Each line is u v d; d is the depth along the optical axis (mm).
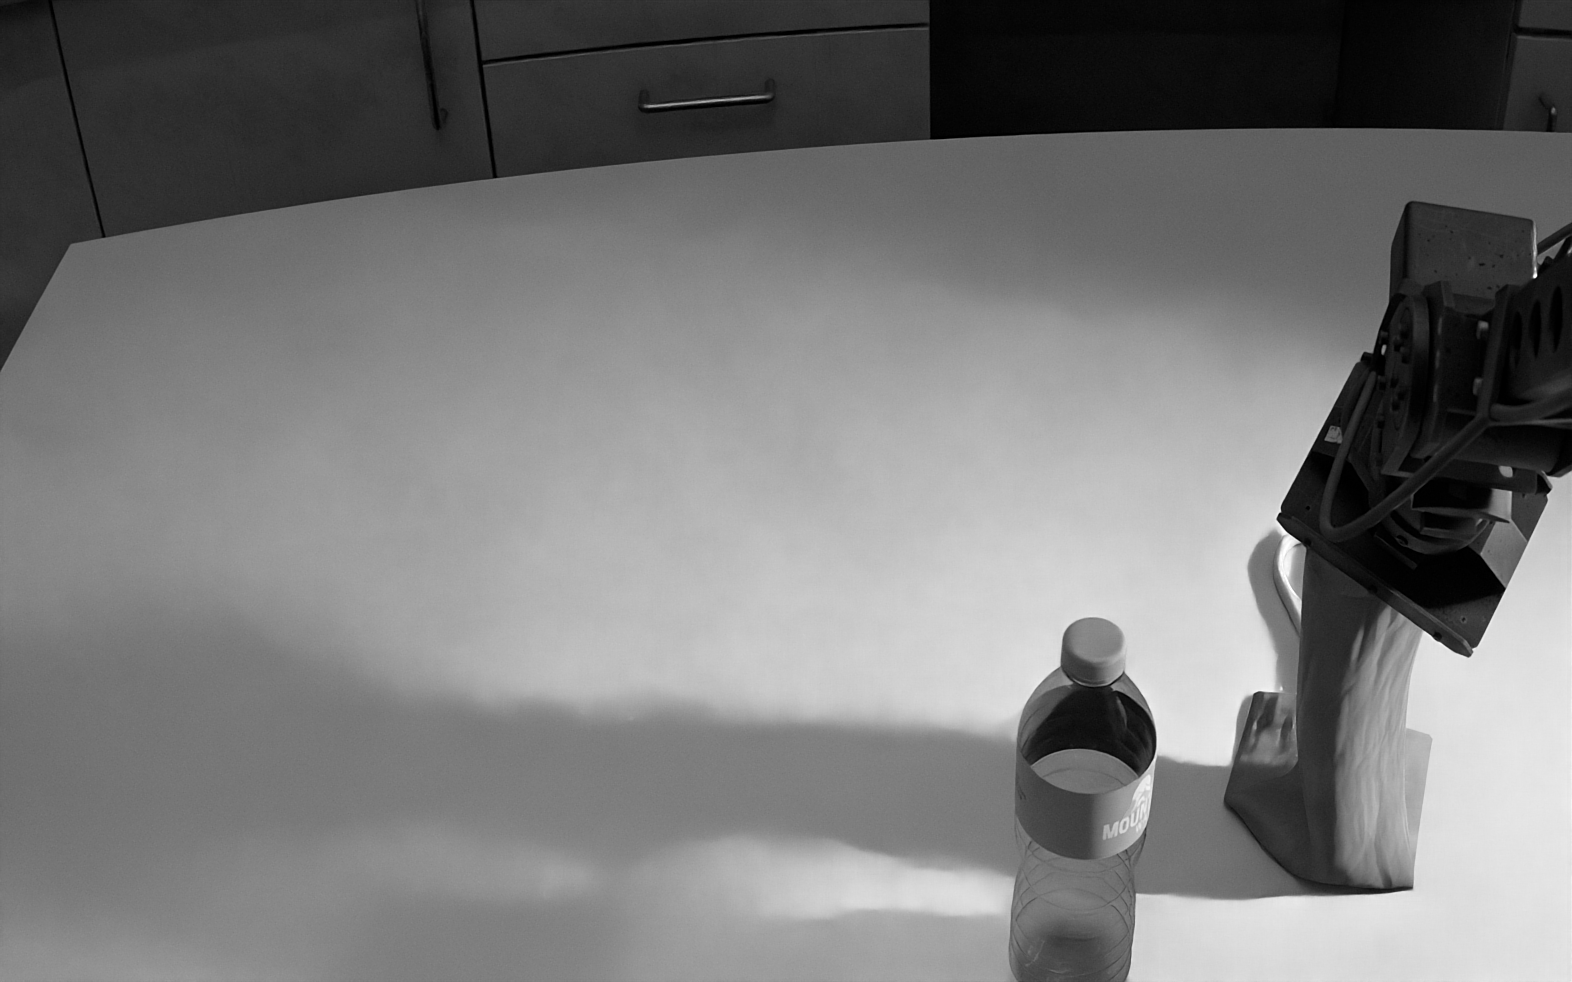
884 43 1708
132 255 1399
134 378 1249
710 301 1296
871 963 848
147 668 1005
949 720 970
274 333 1286
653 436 1169
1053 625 1027
